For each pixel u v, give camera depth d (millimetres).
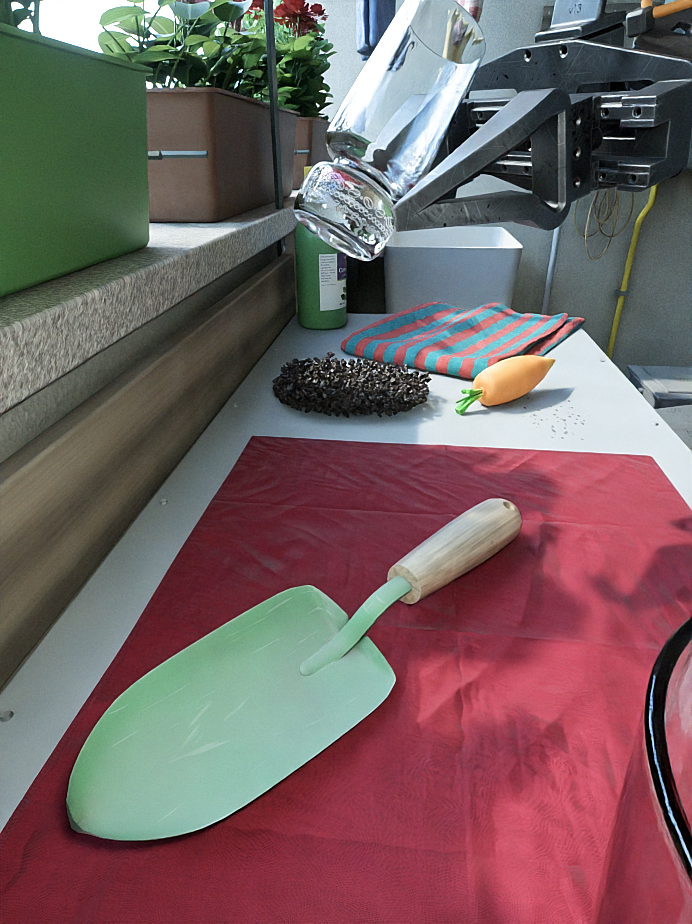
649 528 392
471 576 349
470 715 262
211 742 232
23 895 201
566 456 485
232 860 210
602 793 231
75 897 200
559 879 203
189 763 222
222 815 204
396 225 243
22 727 260
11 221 346
